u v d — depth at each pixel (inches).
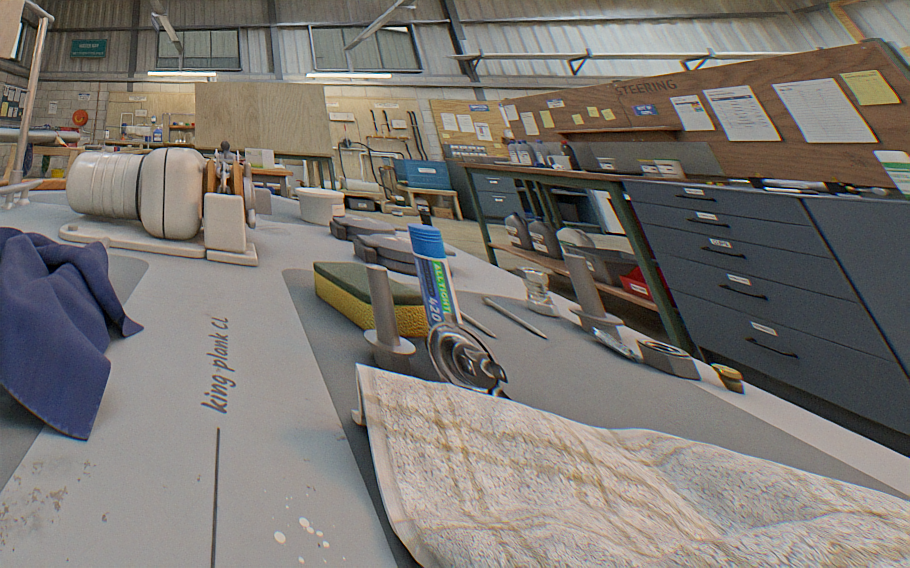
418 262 12.41
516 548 5.04
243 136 181.94
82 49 341.83
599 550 4.74
